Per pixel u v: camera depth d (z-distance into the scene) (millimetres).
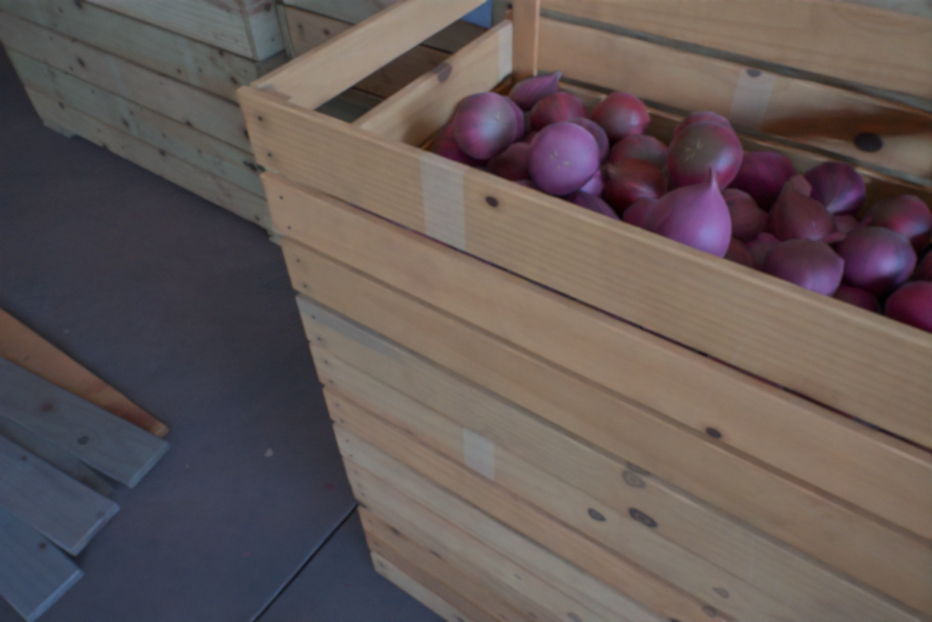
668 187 644
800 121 679
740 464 451
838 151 676
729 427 435
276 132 522
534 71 814
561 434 554
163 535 1197
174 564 1160
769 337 374
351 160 490
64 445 1287
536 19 770
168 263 1708
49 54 1866
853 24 602
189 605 1110
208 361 1477
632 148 675
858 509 421
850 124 654
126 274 1683
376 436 769
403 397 669
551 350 492
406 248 517
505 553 763
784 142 847
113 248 1755
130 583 1138
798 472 424
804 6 615
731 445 444
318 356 724
